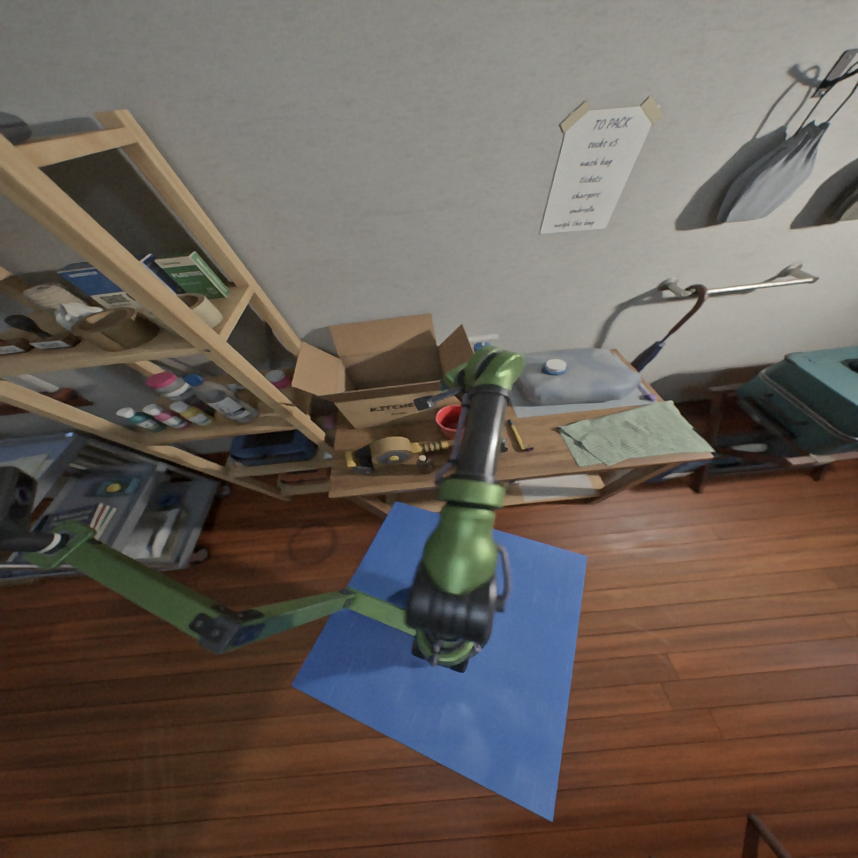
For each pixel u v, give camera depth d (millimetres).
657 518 1298
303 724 971
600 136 513
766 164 545
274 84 427
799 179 566
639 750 874
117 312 531
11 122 324
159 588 329
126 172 501
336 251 654
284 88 431
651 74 452
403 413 827
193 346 507
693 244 716
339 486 765
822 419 861
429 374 982
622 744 885
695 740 878
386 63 419
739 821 781
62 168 489
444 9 382
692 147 540
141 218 563
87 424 694
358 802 856
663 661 996
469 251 681
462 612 226
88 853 838
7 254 600
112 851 837
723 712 909
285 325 783
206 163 499
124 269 373
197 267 555
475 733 527
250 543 1381
